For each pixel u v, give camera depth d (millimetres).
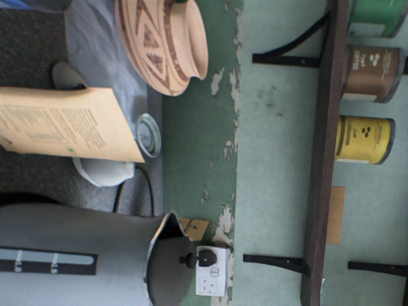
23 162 293
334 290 685
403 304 681
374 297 688
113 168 381
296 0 576
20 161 290
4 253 221
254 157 631
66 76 334
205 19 582
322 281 512
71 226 243
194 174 637
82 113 224
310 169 635
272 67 598
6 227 230
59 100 216
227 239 663
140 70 442
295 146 626
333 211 489
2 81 266
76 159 365
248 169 635
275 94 607
